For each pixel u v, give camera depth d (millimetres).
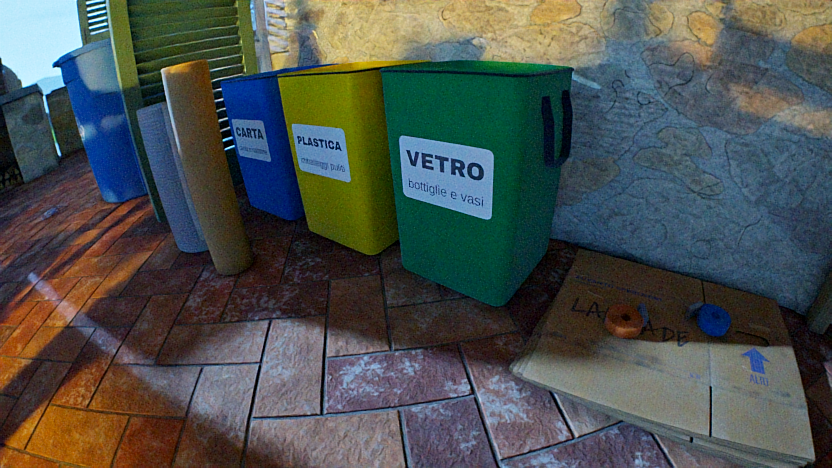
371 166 909
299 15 1305
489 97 599
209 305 841
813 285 584
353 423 559
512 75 552
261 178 1241
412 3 1000
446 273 865
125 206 1506
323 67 1075
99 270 984
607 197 907
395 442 525
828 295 515
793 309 641
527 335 726
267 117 1061
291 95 930
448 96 650
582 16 746
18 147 2251
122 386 580
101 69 1222
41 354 612
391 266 982
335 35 1233
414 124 731
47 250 1120
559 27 789
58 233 1270
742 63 552
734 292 688
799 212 571
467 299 845
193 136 764
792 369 452
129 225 1299
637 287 758
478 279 806
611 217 917
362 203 947
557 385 551
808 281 594
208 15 1212
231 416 556
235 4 1298
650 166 797
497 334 739
